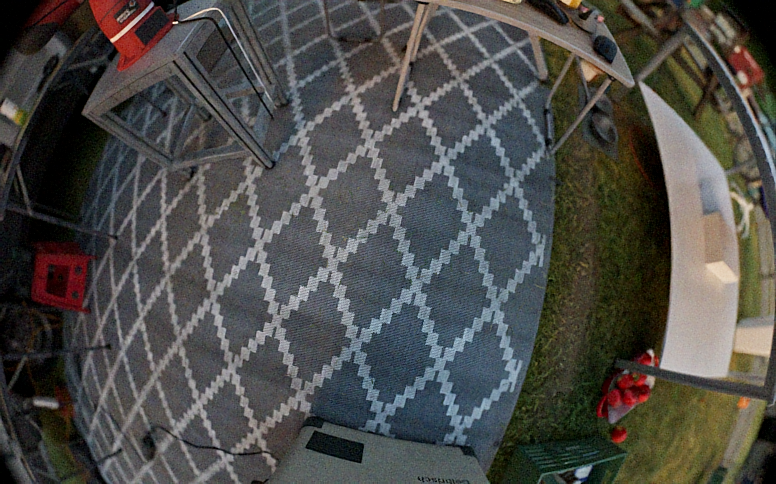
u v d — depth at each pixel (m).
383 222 0.788
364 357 0.732
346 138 0.825
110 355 0.704
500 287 0.762
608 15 1.125
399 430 0.701
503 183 0.809
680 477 0.555
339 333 0.741
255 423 0.696
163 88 0.898
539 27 0.337
